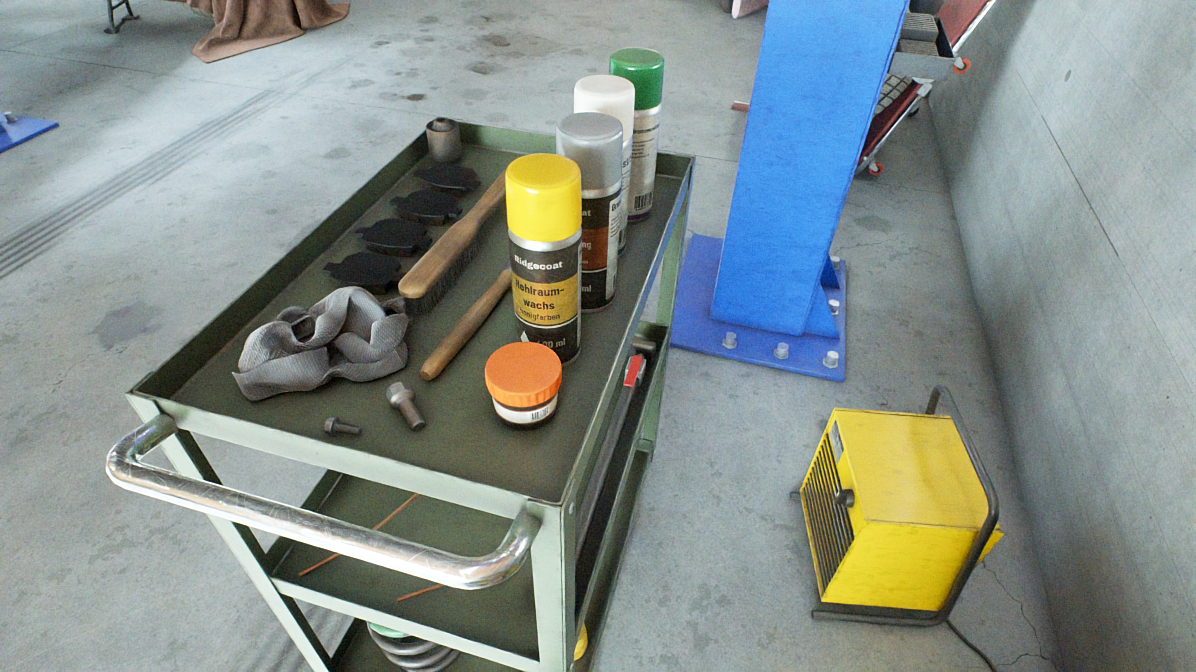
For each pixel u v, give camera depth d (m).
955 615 1.253
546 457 0.563
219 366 0.635
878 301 1.968
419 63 3.325
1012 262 1.780
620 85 0.665
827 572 1.208
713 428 1.583
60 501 1.389
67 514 1.366
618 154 0.599
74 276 1.961
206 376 0.624
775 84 1.395
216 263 2.027
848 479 1.130
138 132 2.675
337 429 0.568
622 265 0.775
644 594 1.268
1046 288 1.555
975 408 1.654
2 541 1.317
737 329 1.832
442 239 0.740
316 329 0.620
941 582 1.148
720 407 1.635
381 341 0.623
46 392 1.616
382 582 0.806
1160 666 0.961
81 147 2.567
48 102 2.868
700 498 1.434
